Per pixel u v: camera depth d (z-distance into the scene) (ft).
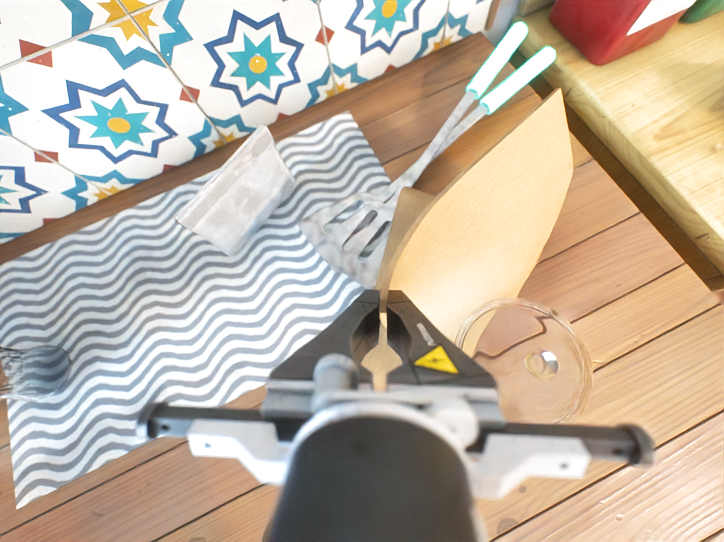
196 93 1.036
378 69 1.276
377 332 0.581
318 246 1.076
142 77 0.923
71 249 1.179
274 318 1.035
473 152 1.167
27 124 0.898
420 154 1.183
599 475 0.836
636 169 1.169
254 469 0.334
